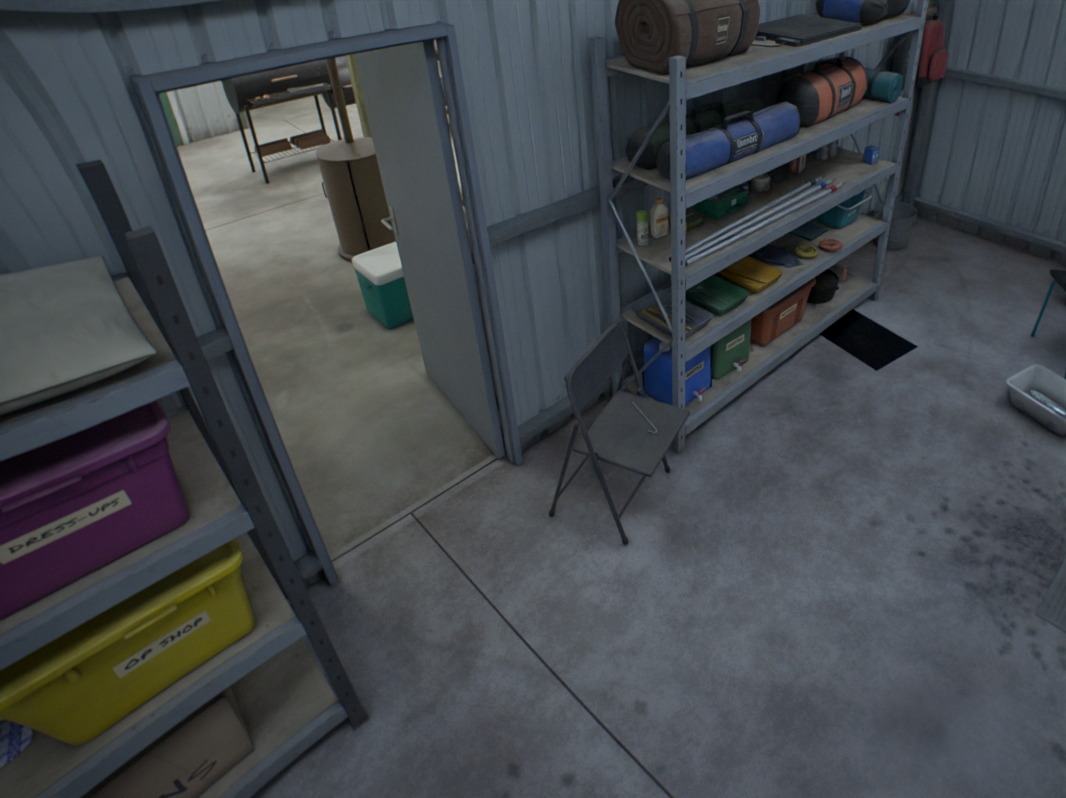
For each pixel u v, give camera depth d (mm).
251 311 4523
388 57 2750
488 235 2778
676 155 2676
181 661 1819
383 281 4191
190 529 1697
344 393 3829
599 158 3029
